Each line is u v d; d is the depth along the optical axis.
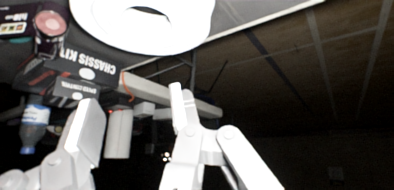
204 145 0.100
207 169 9.841
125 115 0.955
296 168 7.681
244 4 0.296
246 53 1.959
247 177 0.083
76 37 0.384
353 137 6.917
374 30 1.564
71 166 0.091
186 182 0.077
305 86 2.842
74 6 0.219
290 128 7.053
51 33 0.275
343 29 1.558
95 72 0.439
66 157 0.093
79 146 0.100
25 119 0.605
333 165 7.047
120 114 0.947
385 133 6.472
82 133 0.105
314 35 1.642
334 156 7.093
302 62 2.121
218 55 2.007
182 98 0.126
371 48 1.823
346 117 5.007
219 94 3.271
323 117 5.037
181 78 2.614
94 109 0.124
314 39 1.699
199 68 2.312
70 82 0.421
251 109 4.275
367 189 6.395
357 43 1.747
